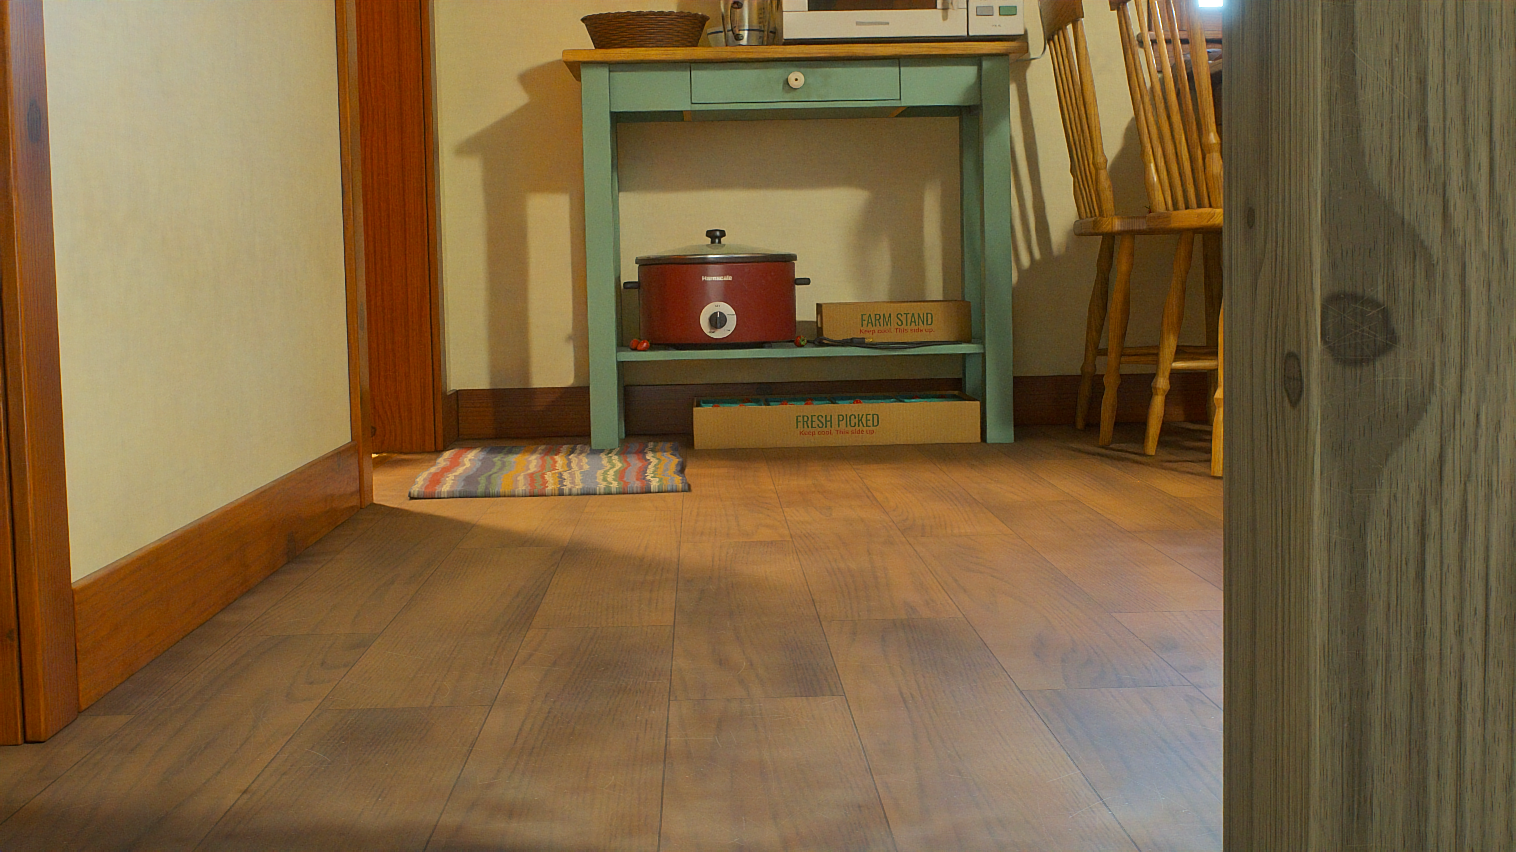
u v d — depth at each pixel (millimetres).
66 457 1635
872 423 3823
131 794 1362
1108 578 2188
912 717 1544
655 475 3255
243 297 2285
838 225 4158
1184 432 3952
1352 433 842
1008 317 3790
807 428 3820
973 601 2060
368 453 3012
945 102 3772
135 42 1865
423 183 3837
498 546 2543
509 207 4133
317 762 1441
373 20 3809
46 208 1547
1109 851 1185
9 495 1498
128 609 1755
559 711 1592
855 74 3761
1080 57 3620
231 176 2239
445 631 1954
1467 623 851
